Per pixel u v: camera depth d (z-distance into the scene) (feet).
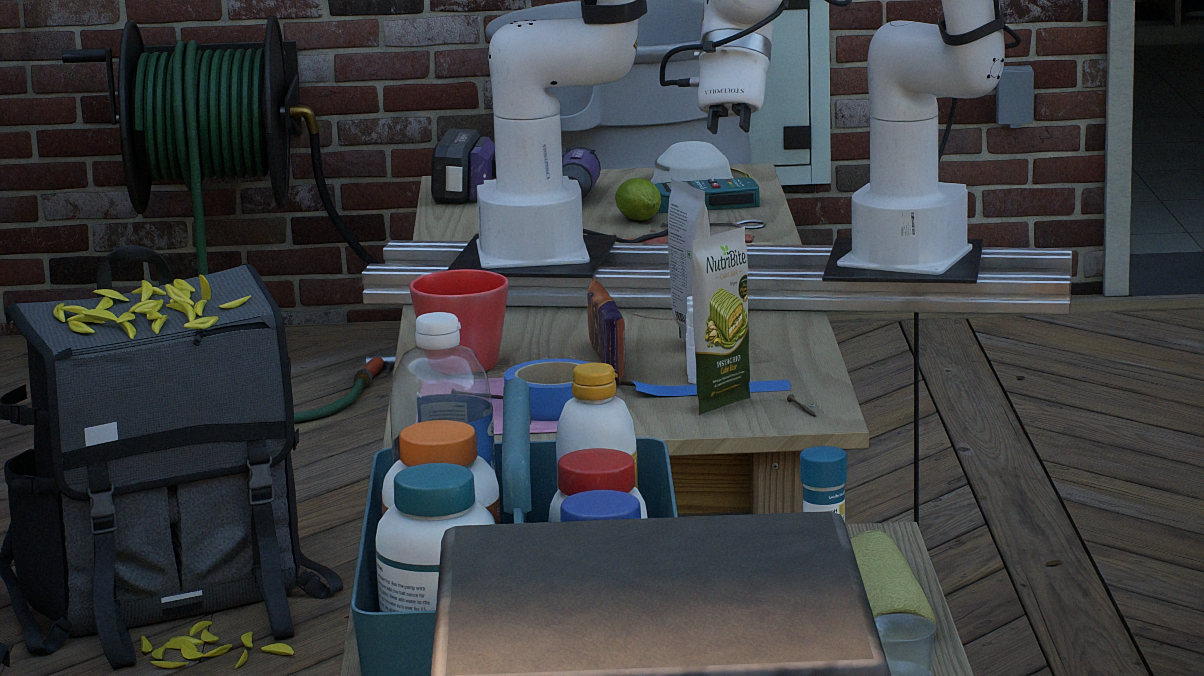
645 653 2.294
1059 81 20.244
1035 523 16.311
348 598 15.563
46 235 20.388
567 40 11.204
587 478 7.366
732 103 10.212
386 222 20.433
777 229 12.375
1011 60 20.205
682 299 10.693
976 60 10.700
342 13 19.984
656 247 11.660
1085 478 16.996
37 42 19.993
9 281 20.478
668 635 2.328
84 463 14.795
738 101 10.160
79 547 14.971
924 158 11.072
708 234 10.557
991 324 20.053
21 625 15.350
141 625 15.290
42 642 14.989
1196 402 18.274
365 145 20.269
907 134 11.026
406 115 20.215
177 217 20.386
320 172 19.467
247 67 19.019
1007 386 18.712
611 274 11.277
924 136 11.047
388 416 10.103
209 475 15.100
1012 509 16.538
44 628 15.297
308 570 15.976
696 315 9.926
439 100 20.177
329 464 17.673
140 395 14.823
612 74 11.272
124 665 14.783
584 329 11.040
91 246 20.432
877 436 17.883
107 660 14.851
